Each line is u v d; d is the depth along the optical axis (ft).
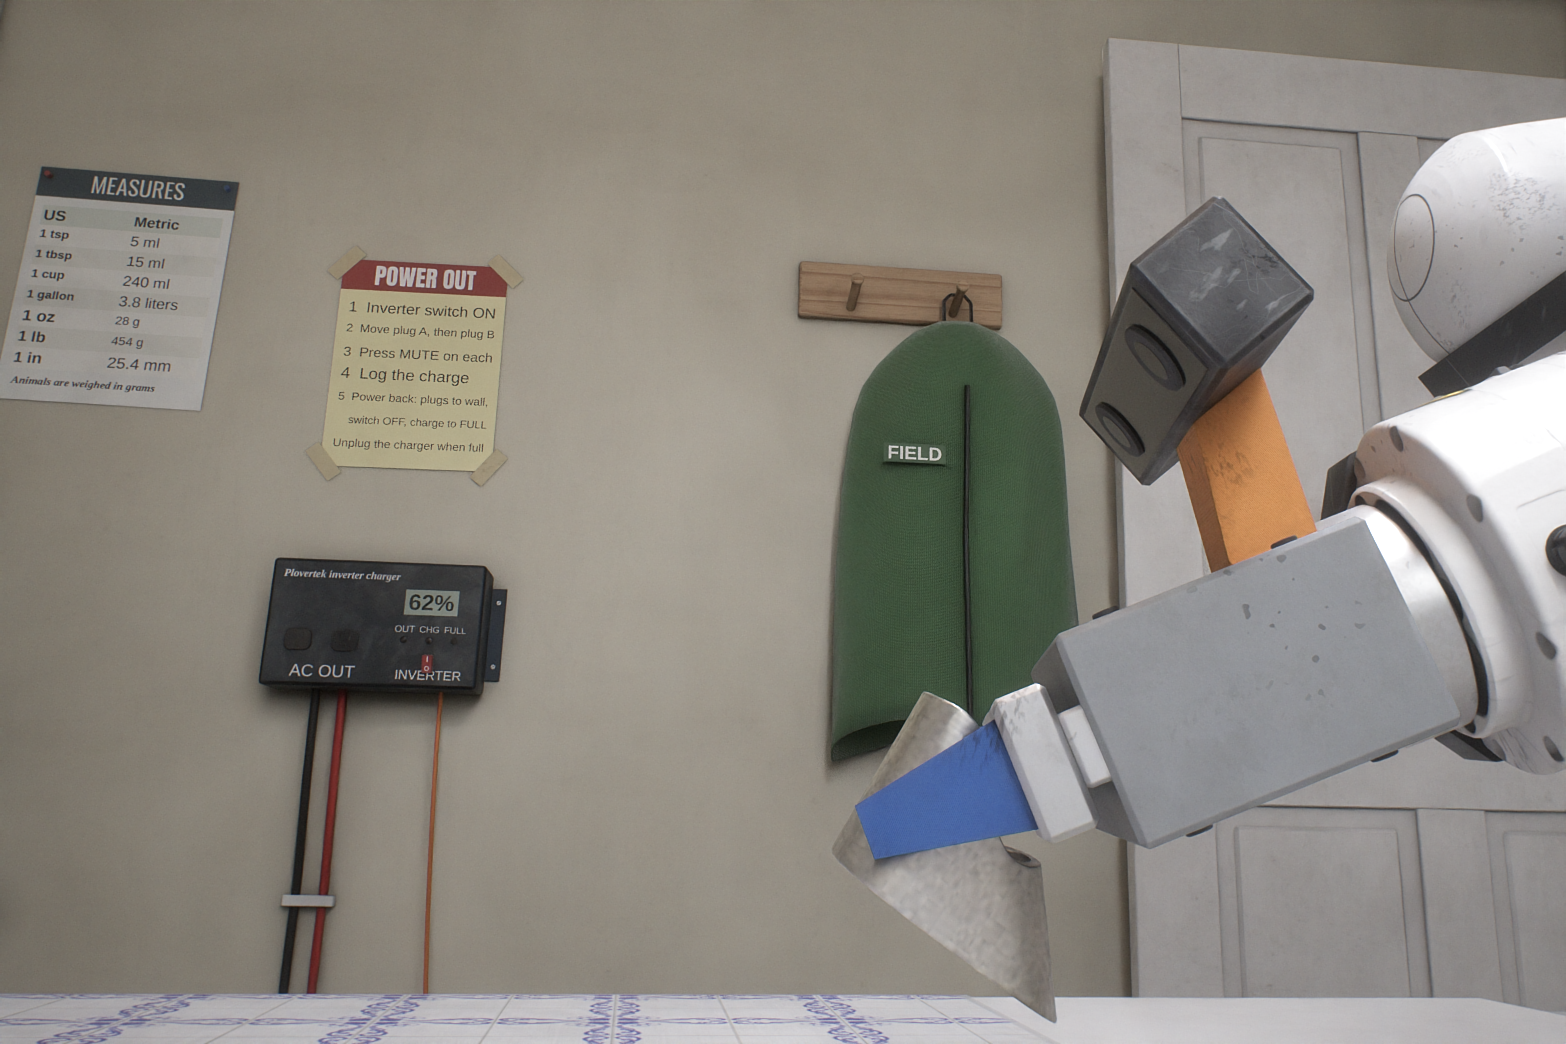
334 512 6.617
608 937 6.268
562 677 6.549
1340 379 7.008
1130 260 7.023
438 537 6.650
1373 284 7.171
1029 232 7.504
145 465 6.561
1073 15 7.913
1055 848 6.636
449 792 6.345
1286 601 0.944
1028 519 6.677
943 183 7.516
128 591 6.398
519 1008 2.683
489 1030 2.395
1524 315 1.723
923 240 7.408
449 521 6.677
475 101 7.286
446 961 6.153
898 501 6.611
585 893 6.305
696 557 6.787
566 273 7.095
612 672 6.586
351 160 7.107
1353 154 7.401
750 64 7.557
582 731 6.495
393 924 6.165
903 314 7.214
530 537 6.707
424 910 6.197
